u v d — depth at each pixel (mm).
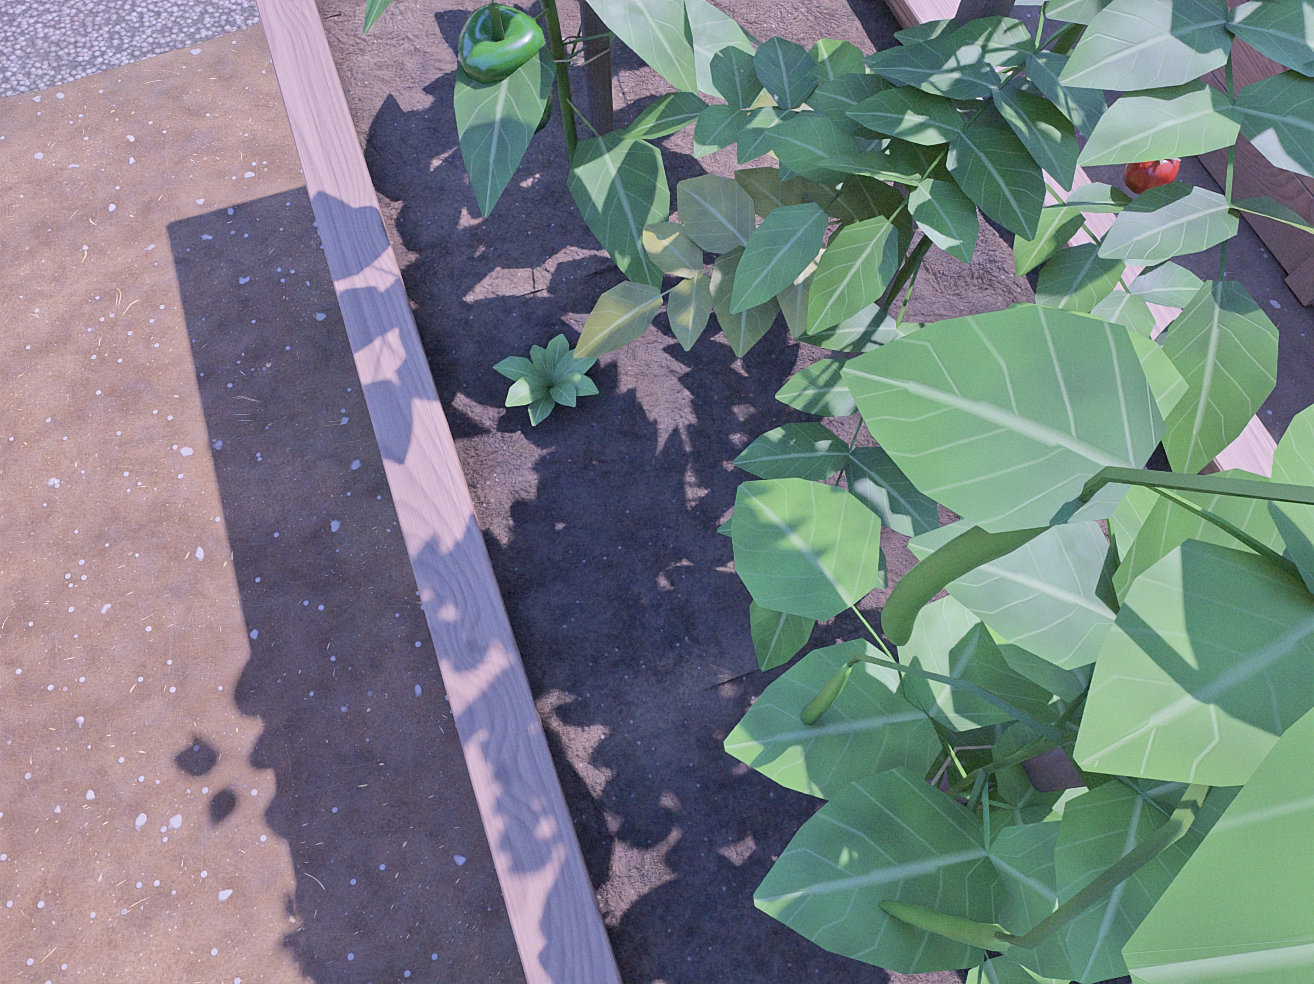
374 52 1061
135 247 1786
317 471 1599
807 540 479
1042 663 328
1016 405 190
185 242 1791
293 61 983
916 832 376
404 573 1526
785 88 622
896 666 333
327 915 1321
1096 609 271
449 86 1039
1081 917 271
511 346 903
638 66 1049
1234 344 364
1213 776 148
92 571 1523
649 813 733
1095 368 183
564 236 954
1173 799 285
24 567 1525
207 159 1875
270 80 1962
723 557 820
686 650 787
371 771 1400
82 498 1575
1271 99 355
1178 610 166
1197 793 203
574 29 1075
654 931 697
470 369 892
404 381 828
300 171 1864
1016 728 463
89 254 1778
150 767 1400
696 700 766
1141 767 154
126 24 2025
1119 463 178
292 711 1435
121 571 1524
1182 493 266
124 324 1716
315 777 1396
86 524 1556
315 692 1447
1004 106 440
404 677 1457
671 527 830
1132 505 375
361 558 1536
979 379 195
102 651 1470
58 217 1813
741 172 659
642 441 861
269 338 1706
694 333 628
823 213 493
